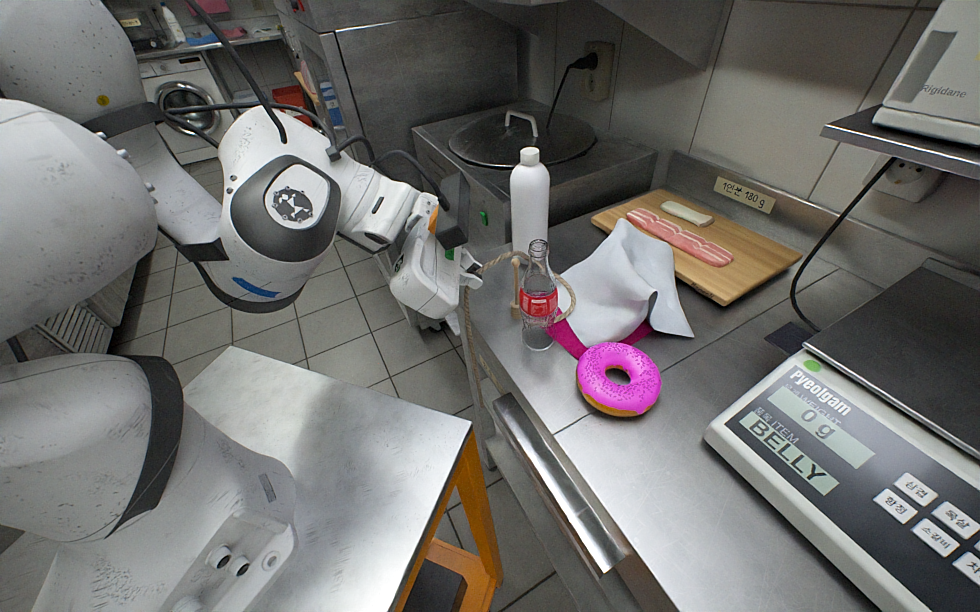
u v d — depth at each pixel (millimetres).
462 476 518
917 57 330
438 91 1087
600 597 827
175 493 287
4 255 178
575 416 470
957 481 313
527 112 1063
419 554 385
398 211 389
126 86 335
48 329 1388
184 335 1859
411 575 376
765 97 648
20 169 180
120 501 256
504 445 1093
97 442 234
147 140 373
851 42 530
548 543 908
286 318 1898
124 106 341
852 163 579
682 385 491
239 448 368
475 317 607
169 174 390
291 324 1865
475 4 967
